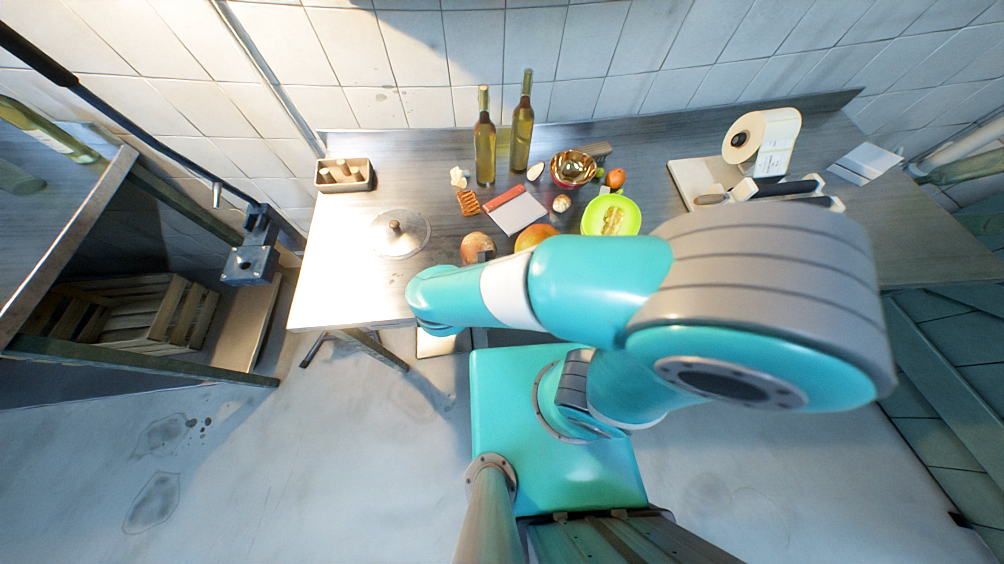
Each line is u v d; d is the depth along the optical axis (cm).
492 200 85.4
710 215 14.6
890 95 106.5
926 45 94.3
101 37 75.9
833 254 12.3
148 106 88.4
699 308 12.4
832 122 101.3
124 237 134.8
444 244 80.8
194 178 109.4
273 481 129.9
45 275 77.2
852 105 107.7
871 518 128.5
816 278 11.8
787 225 13.0
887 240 81.5
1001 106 119.0
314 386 145.9
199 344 133.4
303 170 107.7
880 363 10.9
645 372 19.0
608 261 15.9
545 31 76.9
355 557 119.3
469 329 158.4
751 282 12.1
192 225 130.1
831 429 141.3
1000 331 115.9
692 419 141.1
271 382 141.4
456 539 121.1
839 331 10.9
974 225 118.7
